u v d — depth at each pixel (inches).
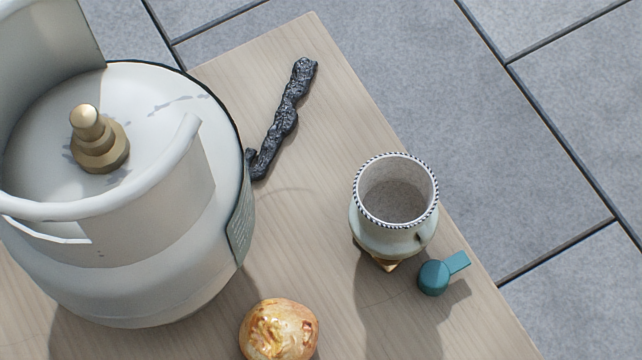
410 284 33.05
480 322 32.44
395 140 35.40
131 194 21.80
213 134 27.26
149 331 32.53
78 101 26.98
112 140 25.39
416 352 32.05
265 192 34.62
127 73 27.65
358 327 32.45
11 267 33.59
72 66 27.71
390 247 31.11
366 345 32.18
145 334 32.49
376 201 33.27
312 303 32.84
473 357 31.94
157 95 27.09
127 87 27.18
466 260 32.51
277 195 34.56
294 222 34.11
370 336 32.31
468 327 32.38
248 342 30.66
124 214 22.85
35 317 32.81
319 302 32.85
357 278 33.18
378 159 30.73
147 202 23.02
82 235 25.45
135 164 26.03
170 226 25.00
